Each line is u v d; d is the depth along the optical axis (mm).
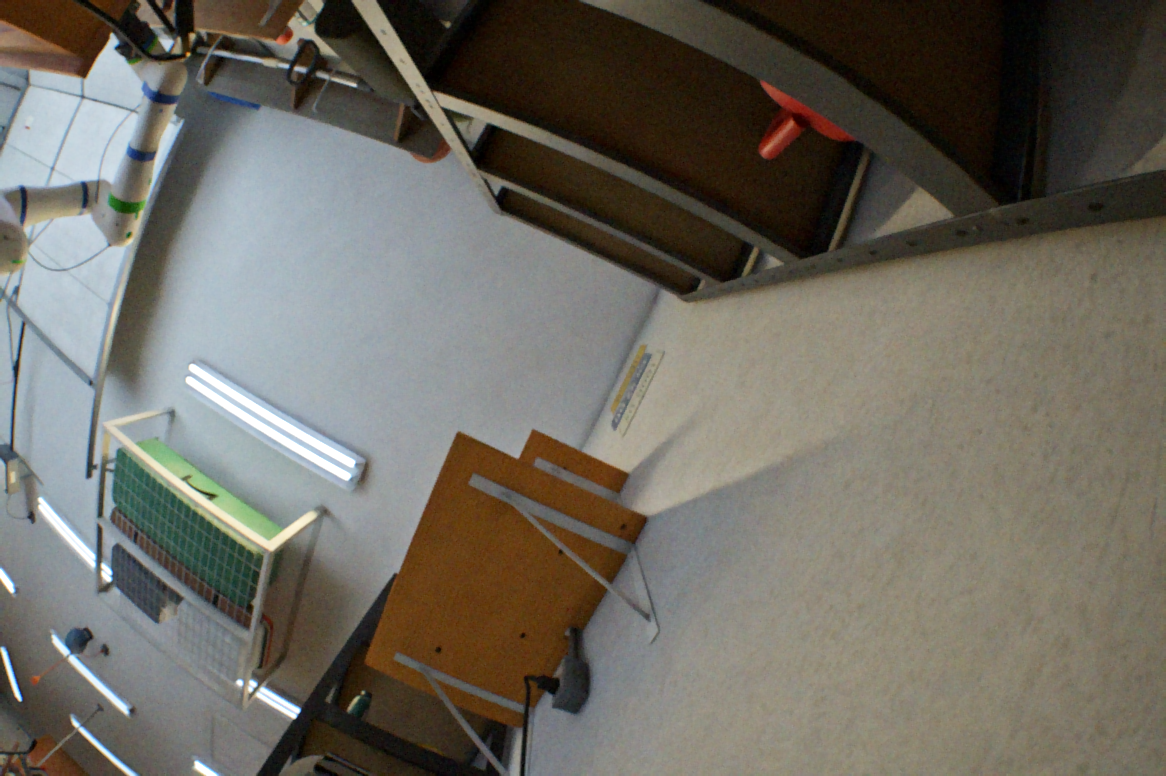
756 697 391
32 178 1902
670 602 690
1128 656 99
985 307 317
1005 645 185
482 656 1023
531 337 2406
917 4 279
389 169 2307
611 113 656
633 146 662
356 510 2505
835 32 286
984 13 275
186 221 2318
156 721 2776
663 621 677
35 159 1894
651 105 654
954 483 293
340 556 2537
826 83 265
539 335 2405
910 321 425
